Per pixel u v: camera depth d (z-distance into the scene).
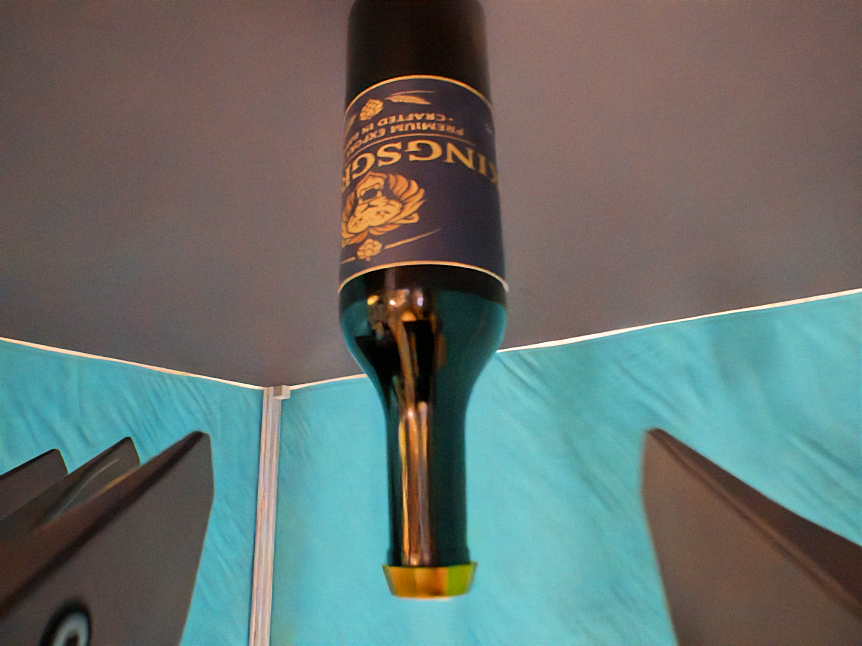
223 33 0.223
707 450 0.561
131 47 0.228
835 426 0.517
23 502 0.218
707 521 0.075
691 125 0.285
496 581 0.645
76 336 0.606
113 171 0.312
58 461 0.235
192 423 0.786
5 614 0.052
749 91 0.262
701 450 0.563
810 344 0.541
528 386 0.683
